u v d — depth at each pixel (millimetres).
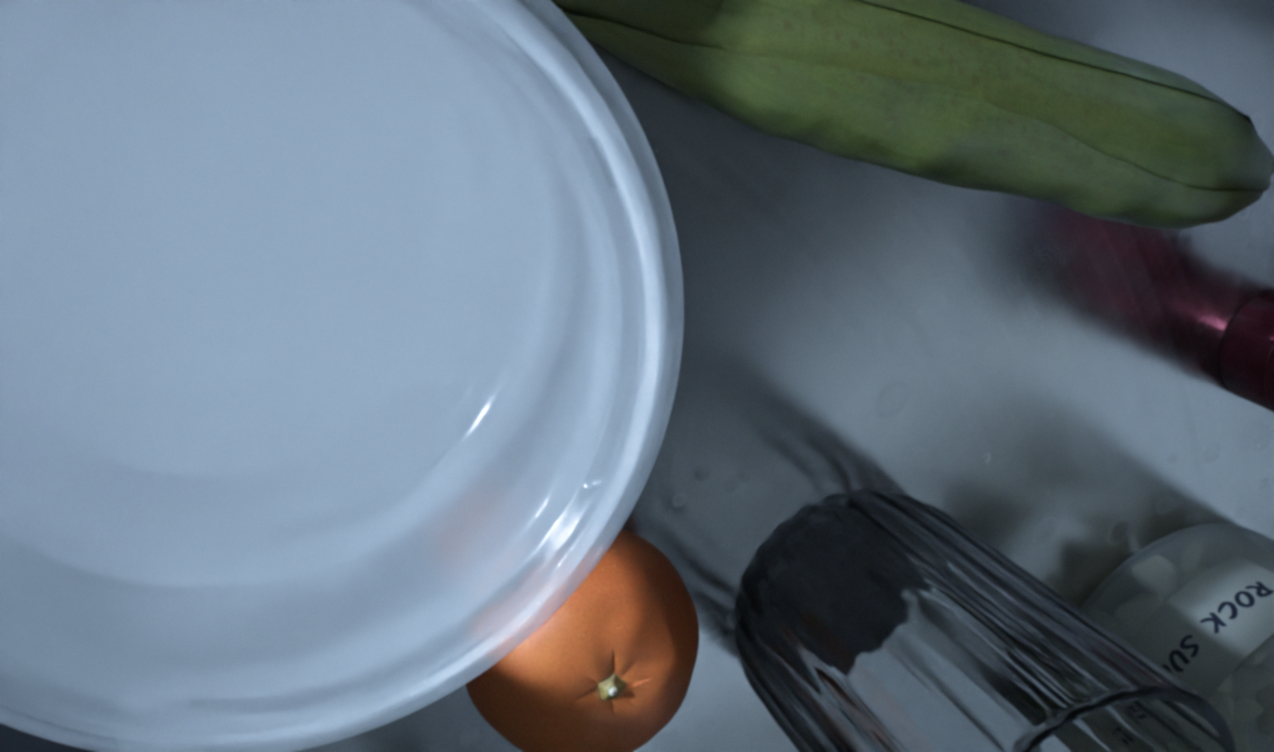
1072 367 311
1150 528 340
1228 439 338
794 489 296
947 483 311
